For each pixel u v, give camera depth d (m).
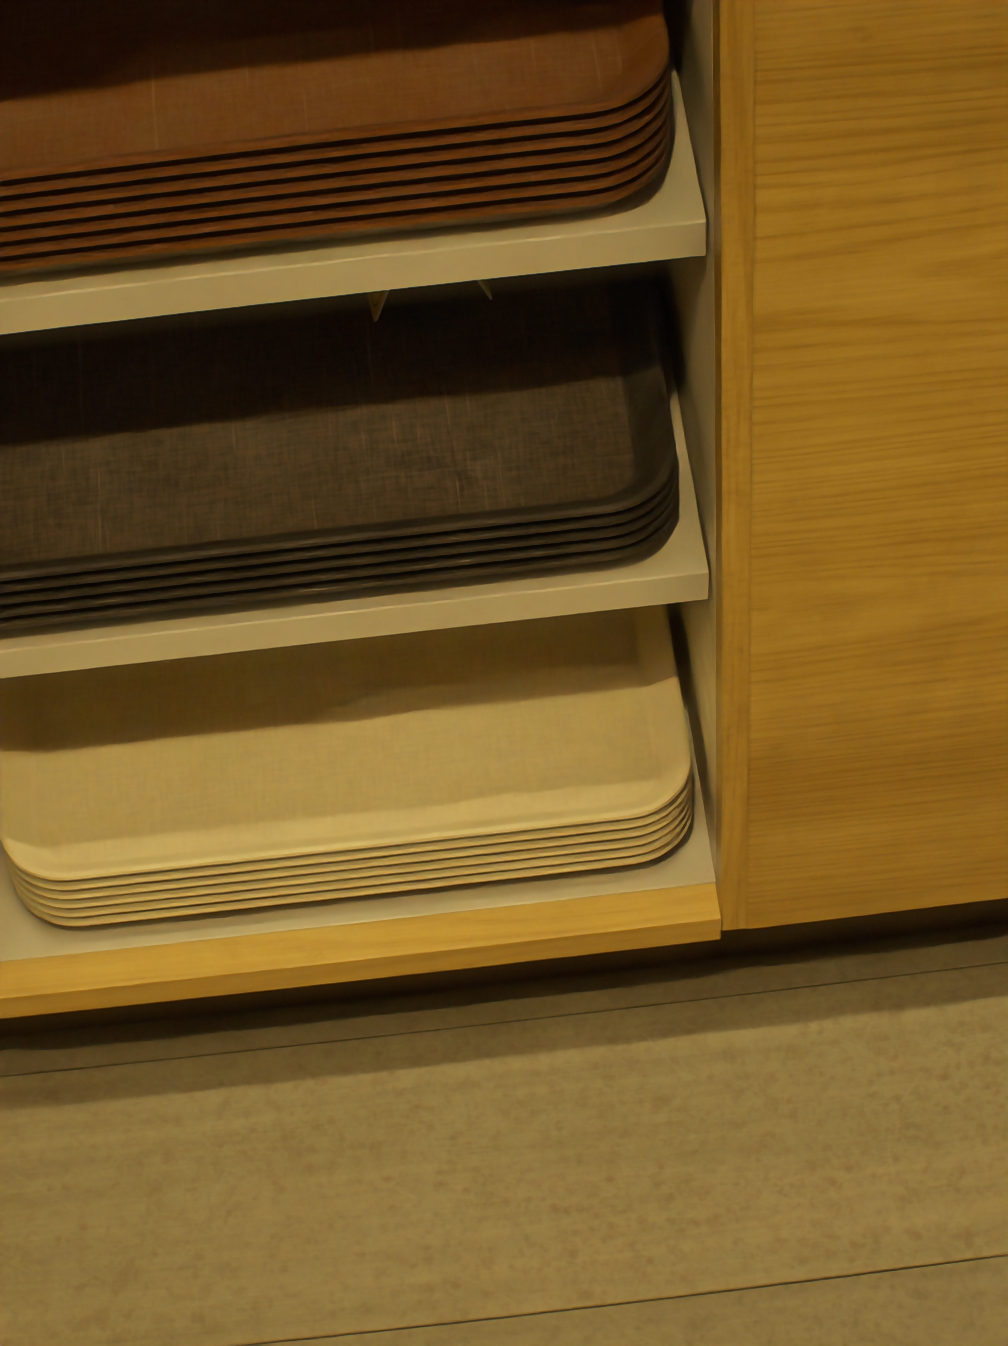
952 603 1.355
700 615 1.451
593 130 1.169
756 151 1.142
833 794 1.454
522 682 1.549
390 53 1.192
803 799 1.454
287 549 1.335
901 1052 1.613
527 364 1.388
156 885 1.497
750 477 1.281
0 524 1.352
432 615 1.372
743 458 1.271
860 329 1.219
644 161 1.190
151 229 1.183
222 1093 1.616
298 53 1.194
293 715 1.544
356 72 1.187
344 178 1.171
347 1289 1.553
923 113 1.135
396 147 1.160
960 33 1.107
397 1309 1.546
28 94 1.190
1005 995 1.628
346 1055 1.626
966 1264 1.546
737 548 1.314
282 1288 1.555
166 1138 1.603
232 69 1.191
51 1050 1.634
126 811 1.517
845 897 1.520
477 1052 1.624
